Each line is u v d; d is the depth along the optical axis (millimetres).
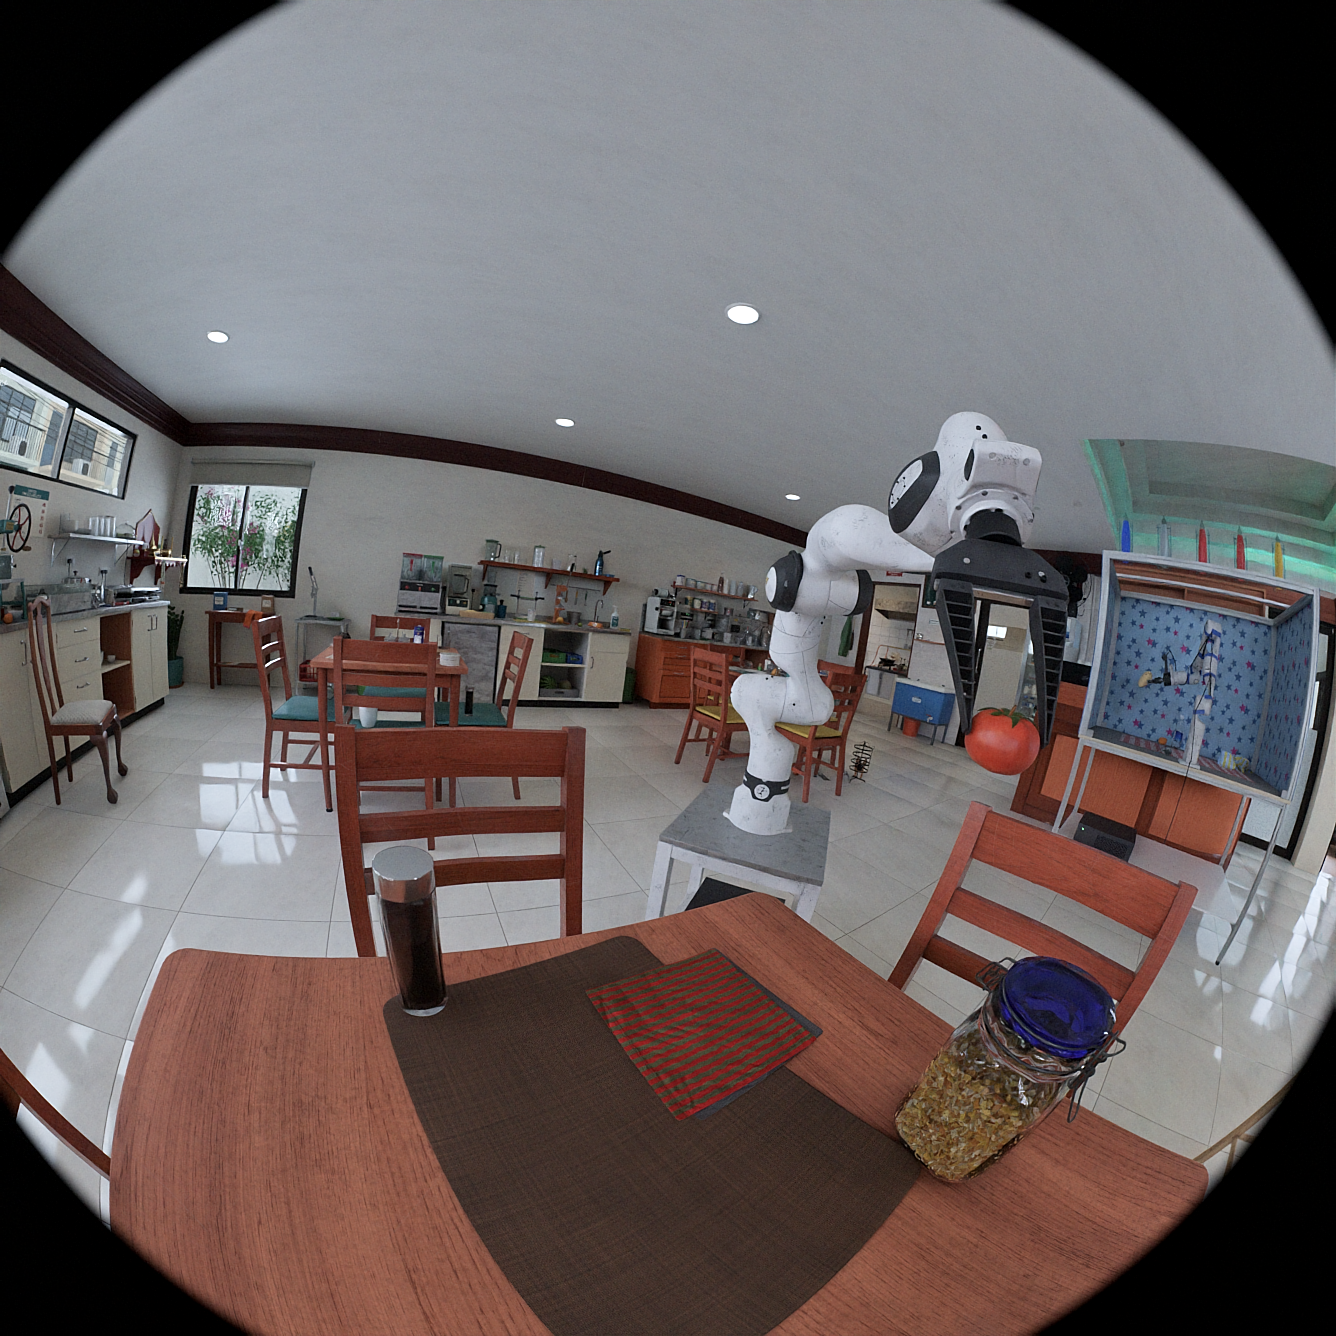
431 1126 196
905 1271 74
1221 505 1649
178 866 1062
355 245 1136
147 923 744
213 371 1852
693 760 3530
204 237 669
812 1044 317
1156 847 1538
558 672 5128
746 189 934
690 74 461
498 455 4295
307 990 280
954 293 1136
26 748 774
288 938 1014
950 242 876
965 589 306
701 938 477
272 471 3245
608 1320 68
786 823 1114
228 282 1051
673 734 4228
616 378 2608
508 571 4646
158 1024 154
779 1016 354
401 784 2310
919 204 763
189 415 2419
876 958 1344
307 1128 152
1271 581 613
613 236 1274
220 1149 93
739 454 3748
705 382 2521
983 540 317
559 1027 323
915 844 2300
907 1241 100
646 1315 73
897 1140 196
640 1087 268
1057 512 2857
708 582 5854
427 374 2551
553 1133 215
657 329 1979
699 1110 247
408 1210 122
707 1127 231
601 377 2609
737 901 558
